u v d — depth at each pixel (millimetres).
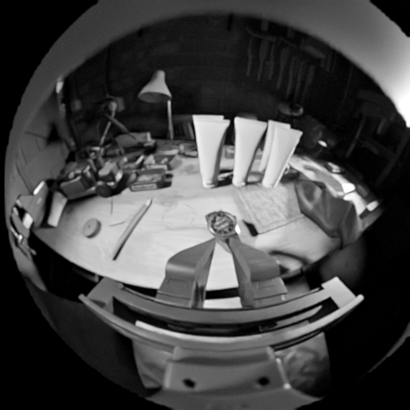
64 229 87
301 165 378
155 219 189
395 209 722
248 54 313
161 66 304
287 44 267
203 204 236
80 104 212
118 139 414
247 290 56
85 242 103
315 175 319
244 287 74
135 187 221
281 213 235
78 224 117
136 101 381
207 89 438
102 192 177
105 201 186
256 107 535
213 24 202
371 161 774
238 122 199
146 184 226
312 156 586
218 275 138
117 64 201
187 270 53
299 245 185
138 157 321
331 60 274
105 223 149
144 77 313
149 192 236
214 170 243
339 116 583
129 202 203
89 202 167
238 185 283
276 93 454
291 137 214
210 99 474
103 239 126
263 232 198
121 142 431
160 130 516
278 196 276
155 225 180
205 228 195
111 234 139
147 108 424
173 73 346
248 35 243
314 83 406
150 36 170
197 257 67
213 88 439
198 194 255
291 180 341
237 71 395
